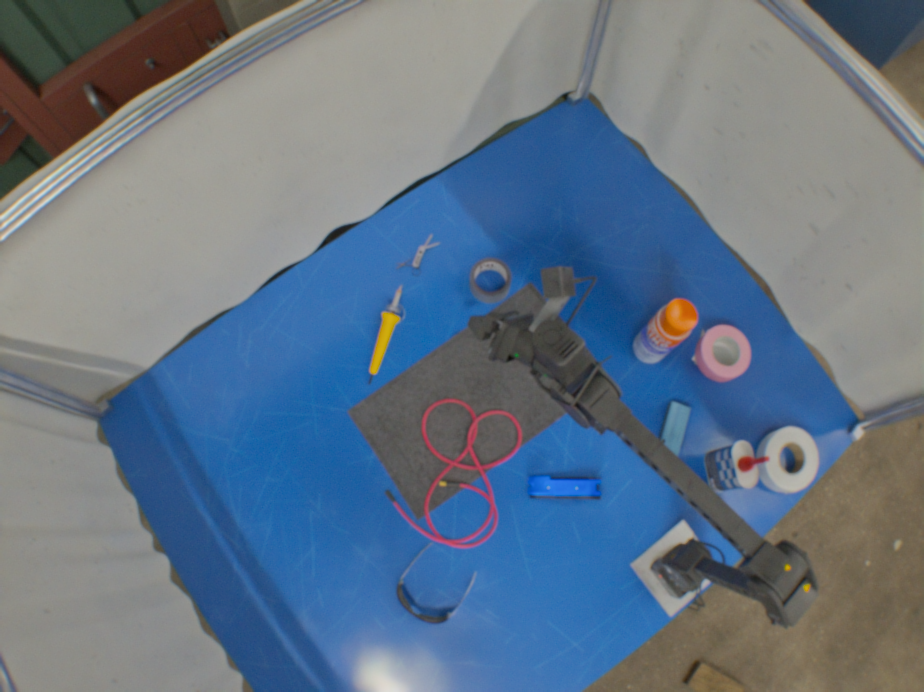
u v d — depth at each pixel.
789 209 1.258
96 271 1.038
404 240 1.527
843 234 1.139
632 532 1.325
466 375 1.424
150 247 1.092
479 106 1.452
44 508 0.941
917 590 1.900
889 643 1.844
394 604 1.277
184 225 1.105
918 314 1.053
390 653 1.244
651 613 1.270
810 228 1.235
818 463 1.366
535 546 1.317
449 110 1.376
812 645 1.858
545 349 0.875
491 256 1.516
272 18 0.836
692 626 1.898
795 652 1.854
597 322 1.468
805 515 2.004
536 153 1.606
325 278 1.497
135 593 1.081
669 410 1.381
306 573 1.293
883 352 1.207
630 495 1.349
